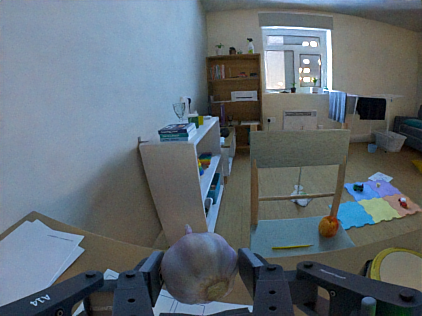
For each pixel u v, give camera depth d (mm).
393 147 2084
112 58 577
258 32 2355
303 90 2749
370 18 1986
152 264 76
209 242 90
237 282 166
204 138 1507
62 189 363
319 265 65
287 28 2418
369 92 2442
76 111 427
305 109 2673
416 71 2148
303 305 57
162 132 764
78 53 404
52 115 339
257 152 558
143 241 750
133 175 743
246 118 2782
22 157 247
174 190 823
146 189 846
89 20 416
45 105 313
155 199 857
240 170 2054
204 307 131
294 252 468
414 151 2034
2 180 190
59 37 319
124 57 654
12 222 196
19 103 236
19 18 183
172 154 759
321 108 2639
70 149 405
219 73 2425
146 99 872
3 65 178
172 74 1214
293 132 534
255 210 598
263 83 2609
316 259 181
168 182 811
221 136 1834
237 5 2122
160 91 1035
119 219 605
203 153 1493
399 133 2226
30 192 260
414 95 2303
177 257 81
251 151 560
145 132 867
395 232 818
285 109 2707
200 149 1544
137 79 775
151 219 860
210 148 1532
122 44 626
